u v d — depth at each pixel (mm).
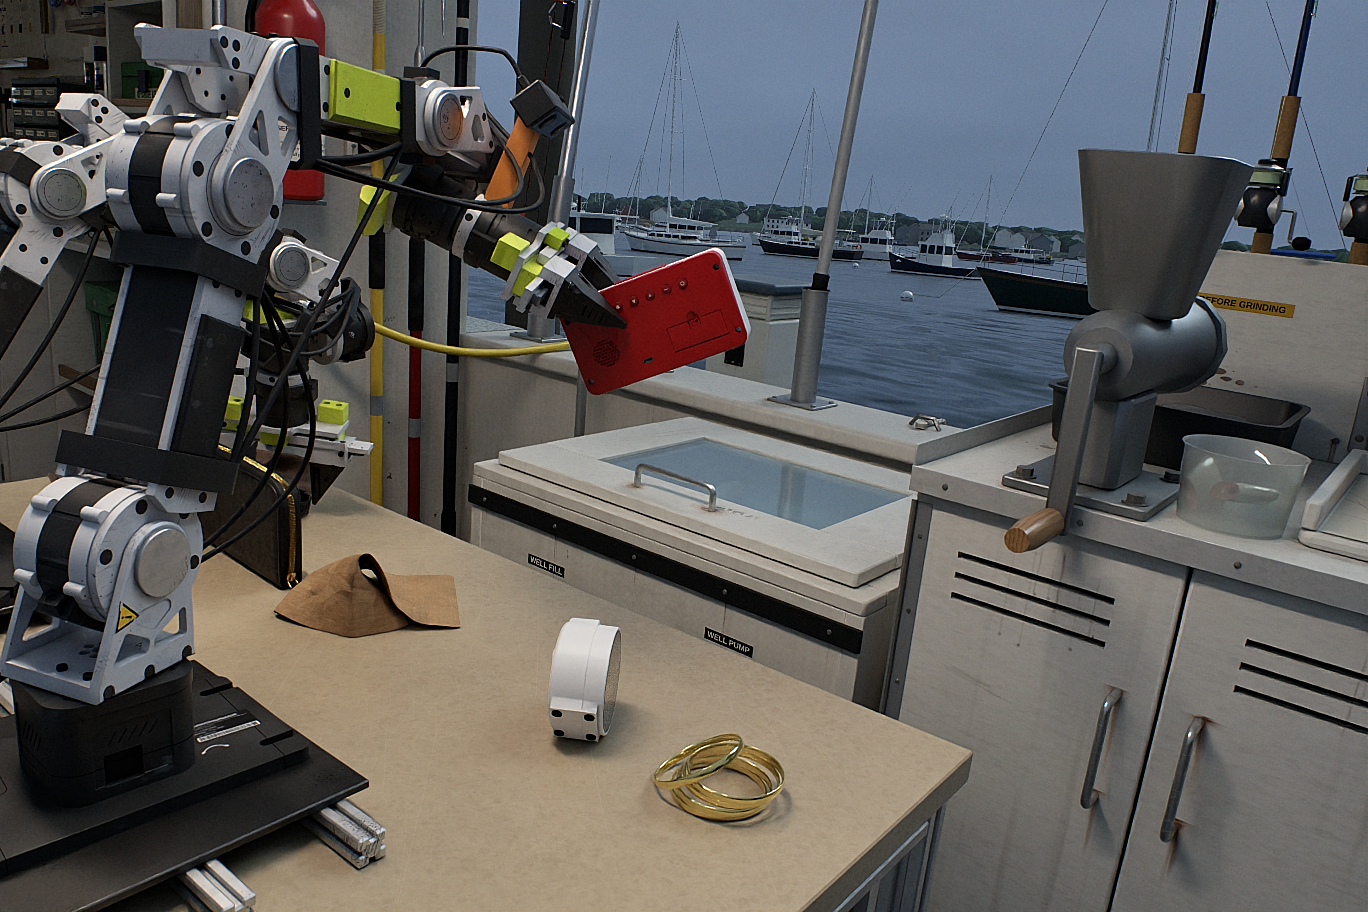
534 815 679
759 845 669
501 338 2491
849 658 1240
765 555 1329
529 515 1566
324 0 2052
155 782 615
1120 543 1001
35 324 3004
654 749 772
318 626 916
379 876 607
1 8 3993
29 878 537
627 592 1465
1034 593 1079
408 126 764
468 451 2601
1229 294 1396
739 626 1343
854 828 696
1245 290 1382
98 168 896
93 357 3082
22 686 584
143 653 599
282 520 970
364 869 611
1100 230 1028
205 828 593
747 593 1318
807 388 2002
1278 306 1359
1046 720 1091
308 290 1095
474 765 730
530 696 834
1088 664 1052
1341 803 918
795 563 1301
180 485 599
